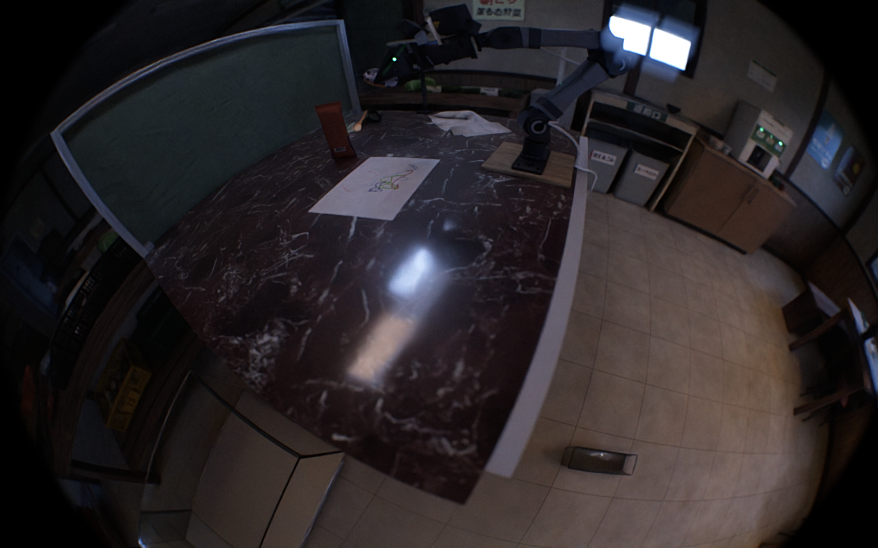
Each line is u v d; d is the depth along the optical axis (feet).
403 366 0.960
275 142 2.662
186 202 1.917
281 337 1.041
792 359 2.428
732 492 1.311
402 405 0.862
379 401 0.871
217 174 2.143
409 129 2.664
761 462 1.392
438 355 0.986
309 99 2.708
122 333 3.592
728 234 4.486
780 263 4.382
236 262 1.372
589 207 5.671
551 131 2.616
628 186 5.525
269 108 2.264
